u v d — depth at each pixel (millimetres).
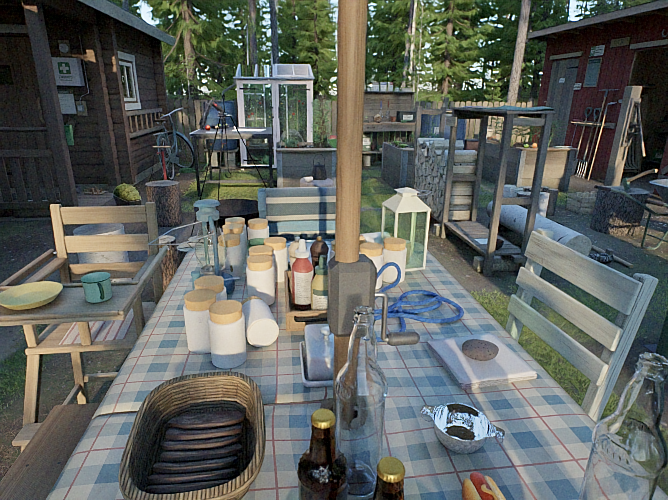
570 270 1235
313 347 876
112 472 654
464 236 3728
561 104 8193
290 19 15365
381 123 8164
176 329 1054
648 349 2373
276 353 966
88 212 1511
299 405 805
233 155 8010
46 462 1041
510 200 3155
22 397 1954
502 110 2986
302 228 2007
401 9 25544
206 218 1179
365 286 678
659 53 7596
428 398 827
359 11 562
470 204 4219
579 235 3312
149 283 3148
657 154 7948
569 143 7999
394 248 1302
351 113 602
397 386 860
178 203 4529
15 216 4756
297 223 1999
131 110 6611
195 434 666
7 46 5394
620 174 5294
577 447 709
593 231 4490
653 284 1035
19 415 1845
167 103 8170
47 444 1095
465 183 4166
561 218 4968
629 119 5043
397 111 8488
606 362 1106
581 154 7691
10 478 997
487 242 3280
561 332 1248
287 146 6544
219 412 755
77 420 1176
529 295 1456
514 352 973
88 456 682
